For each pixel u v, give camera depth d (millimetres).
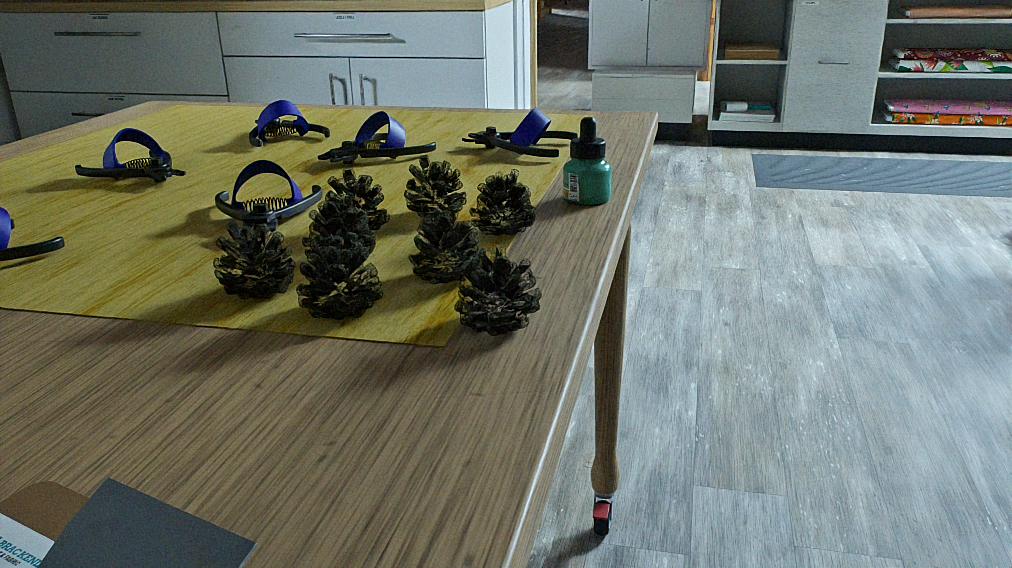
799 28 3957
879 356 2157
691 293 2559
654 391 2018
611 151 1076
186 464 450
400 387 522
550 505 1623
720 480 1685
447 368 544
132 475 442
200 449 463
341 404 505
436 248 672
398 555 380
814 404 1946
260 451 460
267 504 417
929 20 3836
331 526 400
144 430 483
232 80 2558
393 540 390
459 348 570
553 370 538
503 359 554
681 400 1976
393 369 544
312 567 374
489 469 440
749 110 4273
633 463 1746
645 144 1110
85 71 2663
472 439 467
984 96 4291
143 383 534
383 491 424
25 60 2698
